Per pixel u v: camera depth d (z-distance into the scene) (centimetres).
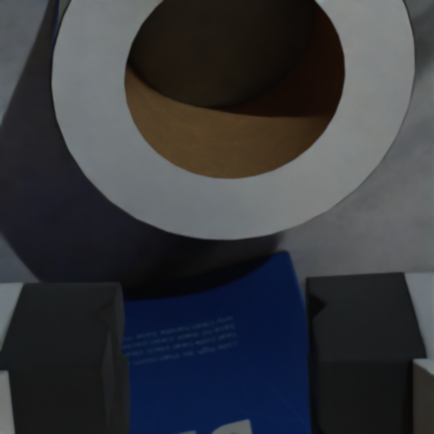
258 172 20.0
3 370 9.6
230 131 21.7
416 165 23.7
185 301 23.1
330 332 9.9
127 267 23.8
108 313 10.6
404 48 19.4
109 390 10.0
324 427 9.6
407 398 9.5
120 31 18.8
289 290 22.6
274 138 20.9
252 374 20.5
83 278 23.8
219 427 19.4
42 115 22.5
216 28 22.2
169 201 20.0
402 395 9.5
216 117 22.3
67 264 23.7
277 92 22.4
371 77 19.5
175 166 19.7
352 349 9.6
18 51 21.9
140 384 20.8
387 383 9.5
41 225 23.3
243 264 23.9
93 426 9.7
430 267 24.6
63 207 23.2
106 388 9.8
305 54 22.3
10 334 10.1
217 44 22.3
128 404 11.4
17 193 23.0
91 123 19.3
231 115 22.3
